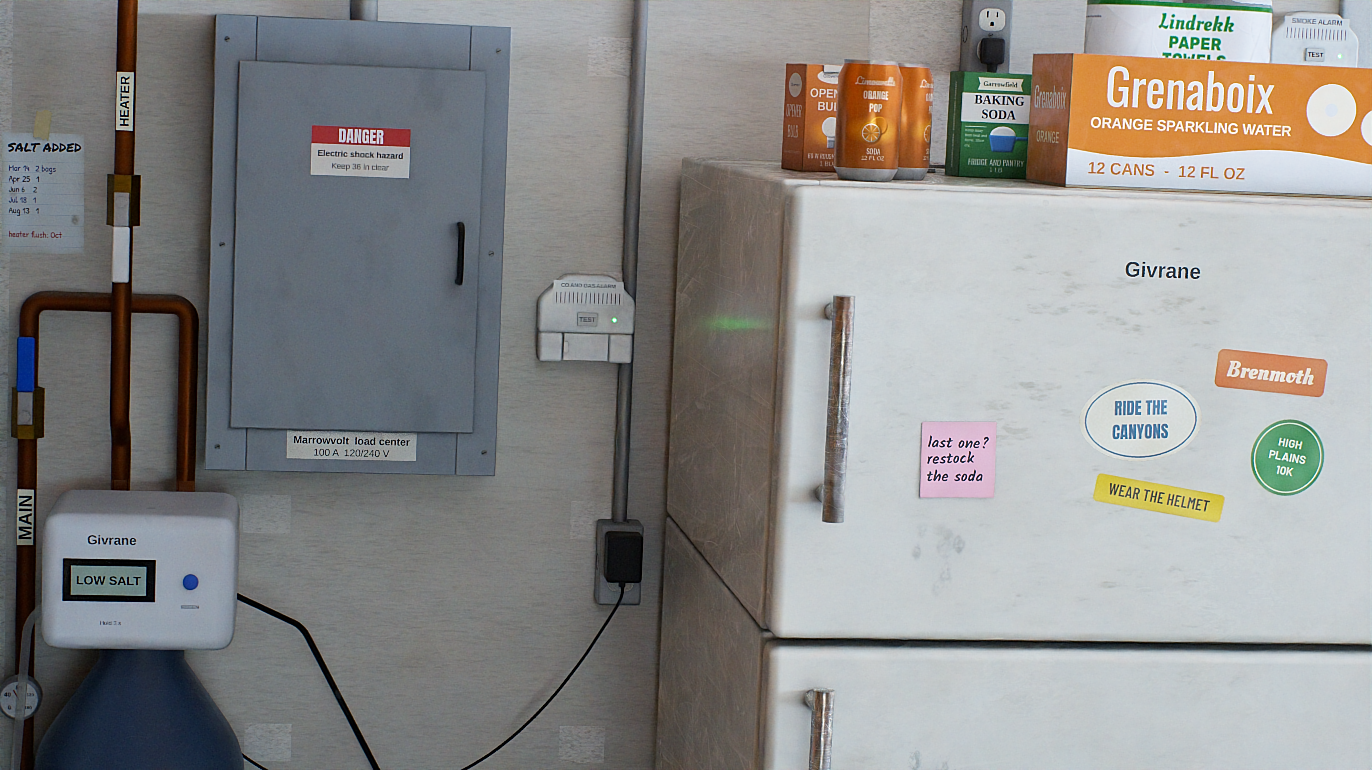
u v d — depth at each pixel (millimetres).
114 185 3075
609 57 3248
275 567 3267
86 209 3178
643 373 3305
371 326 3144
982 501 2548
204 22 3171
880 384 2518
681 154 3277
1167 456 2570
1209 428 2573
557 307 3244
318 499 3264
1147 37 3029
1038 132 2751
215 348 3128
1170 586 2588
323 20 3099
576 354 3256
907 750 2569
